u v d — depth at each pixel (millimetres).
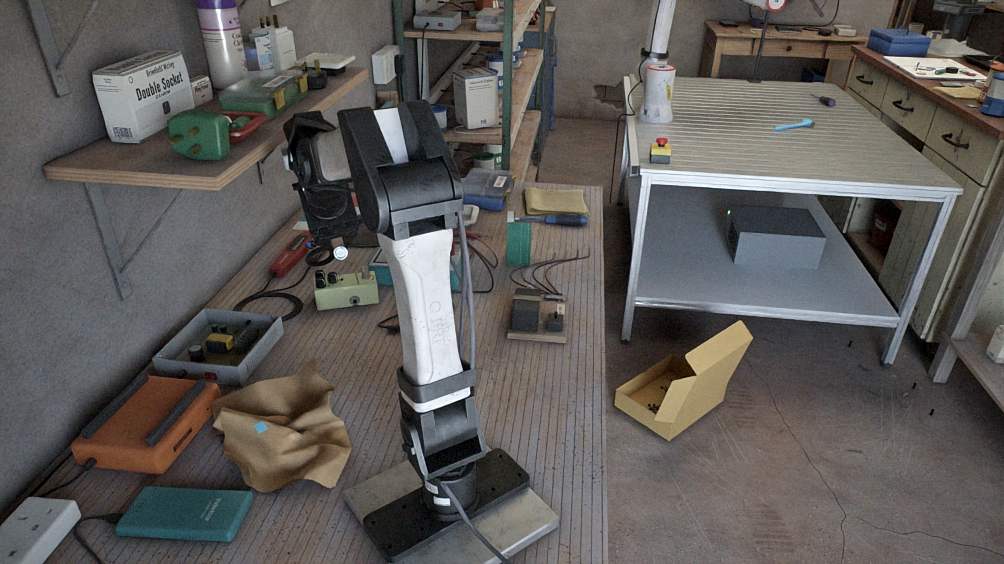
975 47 6970
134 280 1014
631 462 2146
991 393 2185
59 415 886
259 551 764
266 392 948
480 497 805
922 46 3203
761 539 1900
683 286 2672
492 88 2446
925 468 2157
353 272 1329
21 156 796
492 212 1598
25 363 825
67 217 873
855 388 2503
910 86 2829
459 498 765
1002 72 2416
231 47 1099
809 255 2792
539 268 1361
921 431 2308
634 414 2317
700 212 3313
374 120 651
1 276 781
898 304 2838
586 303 1248
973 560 1860
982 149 2337
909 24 7740
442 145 670
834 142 2642
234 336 1111
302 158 841
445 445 746
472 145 3427
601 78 5316
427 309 686
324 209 963
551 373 1061
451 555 746
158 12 1026
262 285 1277
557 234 1501
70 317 892
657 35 2805
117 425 879
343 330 1152
